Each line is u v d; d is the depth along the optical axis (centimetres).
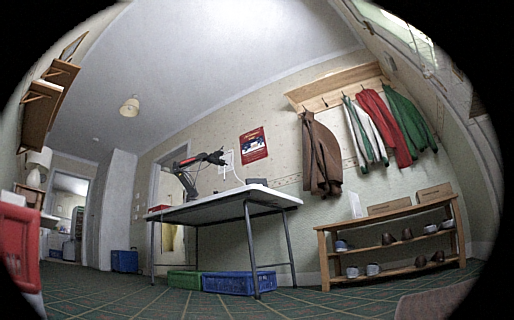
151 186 326.9
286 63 209.1
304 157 165.2
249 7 130.0
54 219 32.0
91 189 384.2
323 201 160.8
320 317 60.1
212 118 279.1
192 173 268.1
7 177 82.9
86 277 157.6
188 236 240.5
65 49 64.2
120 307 72.1
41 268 142.3
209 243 218.2
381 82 148.1
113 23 120.3
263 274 134.6
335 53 185.4
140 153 388.6
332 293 101.1
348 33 154.1
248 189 125.1
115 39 144.3
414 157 118.6
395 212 99.4
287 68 217.1
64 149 334.8
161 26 142.7
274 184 192.1
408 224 117.0
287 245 153.6
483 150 50.2
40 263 186.2
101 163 394.7
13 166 93.6
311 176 155.4
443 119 86.5
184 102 268.7
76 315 45.7
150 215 183.1
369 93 145.7
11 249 18.9
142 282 182.2
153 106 268.2
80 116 256.2
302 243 160.8
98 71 183.4
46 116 79.3
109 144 346.3
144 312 70.2
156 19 131.9
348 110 154.1
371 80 154.6
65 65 68.5
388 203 106.6
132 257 278.6
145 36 151.5
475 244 72.9
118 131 312.9
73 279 127.5
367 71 148.1
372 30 96.2
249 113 238.5
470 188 77.7
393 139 135.7
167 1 111.0
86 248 334.8
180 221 206.1
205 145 269.1
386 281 101.1
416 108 116.6
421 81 87.3
